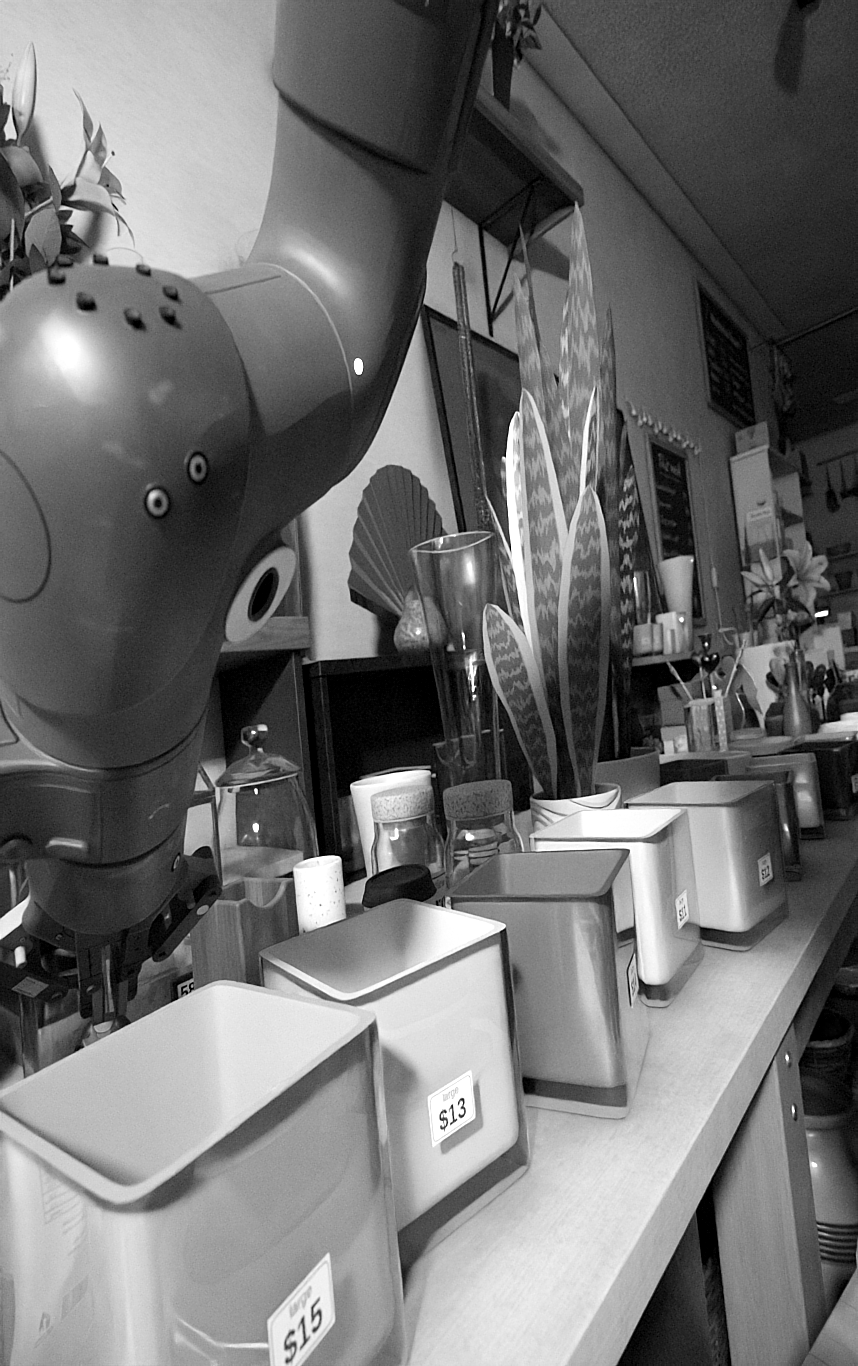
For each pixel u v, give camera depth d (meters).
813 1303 0.532
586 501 0.715
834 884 0.745
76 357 0.178
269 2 1.602
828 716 1.804
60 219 0.958
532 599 0.792
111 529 0.189
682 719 1.880
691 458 3.623
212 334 0.210
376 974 0.457
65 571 0.192
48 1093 0.281
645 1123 0.402
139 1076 0.314
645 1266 0.325
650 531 3.080
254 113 1.532
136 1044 0.315
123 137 1.279
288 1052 0.318
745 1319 0.545
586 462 0.832
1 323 0.183
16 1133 0.238
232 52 1.501
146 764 0.255
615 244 3.106
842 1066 1.448
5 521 0.190
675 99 2.914
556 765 0.762
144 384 0.184
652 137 3.101
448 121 0.257
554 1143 0.397
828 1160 1.097
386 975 0.462
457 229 2.118
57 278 0.184
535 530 0.776
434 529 1.787
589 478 0.826
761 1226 0.534
